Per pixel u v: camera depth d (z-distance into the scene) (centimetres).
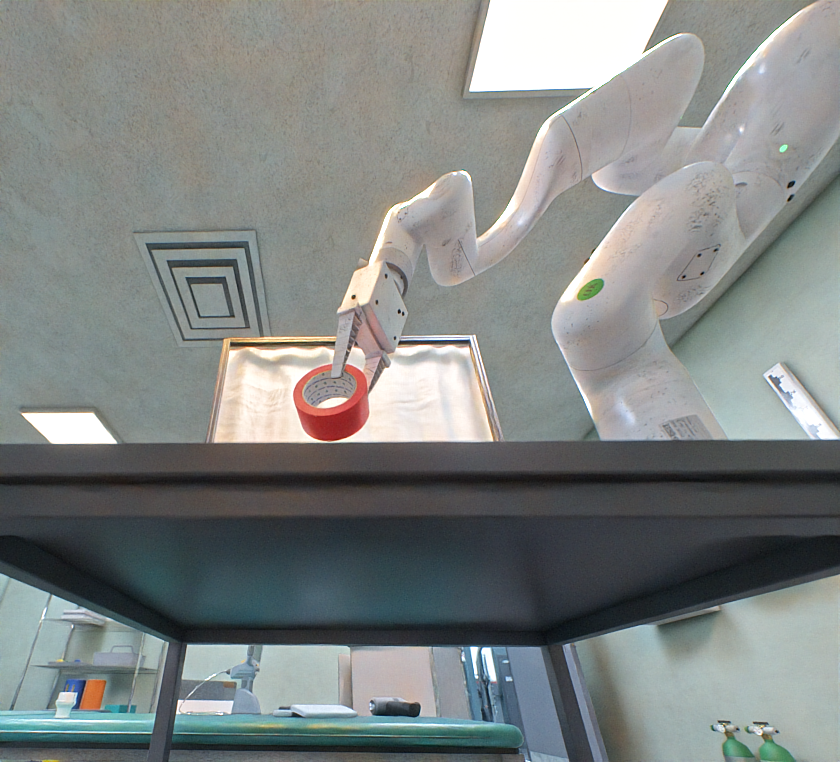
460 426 107.2
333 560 39.8
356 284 53.1
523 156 147.4
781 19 117.6
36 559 36.9
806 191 156.5
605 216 165.1
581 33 117.7
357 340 57.2
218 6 116.4
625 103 43.1
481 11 114.8
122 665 310.3
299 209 163.8
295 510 24.8
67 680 310.9
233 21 118.9
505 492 25.1
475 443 25.8
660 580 44.9
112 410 277.2
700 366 207.0
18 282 193.5
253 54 124.9
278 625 72.4
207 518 24.9
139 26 120.0
